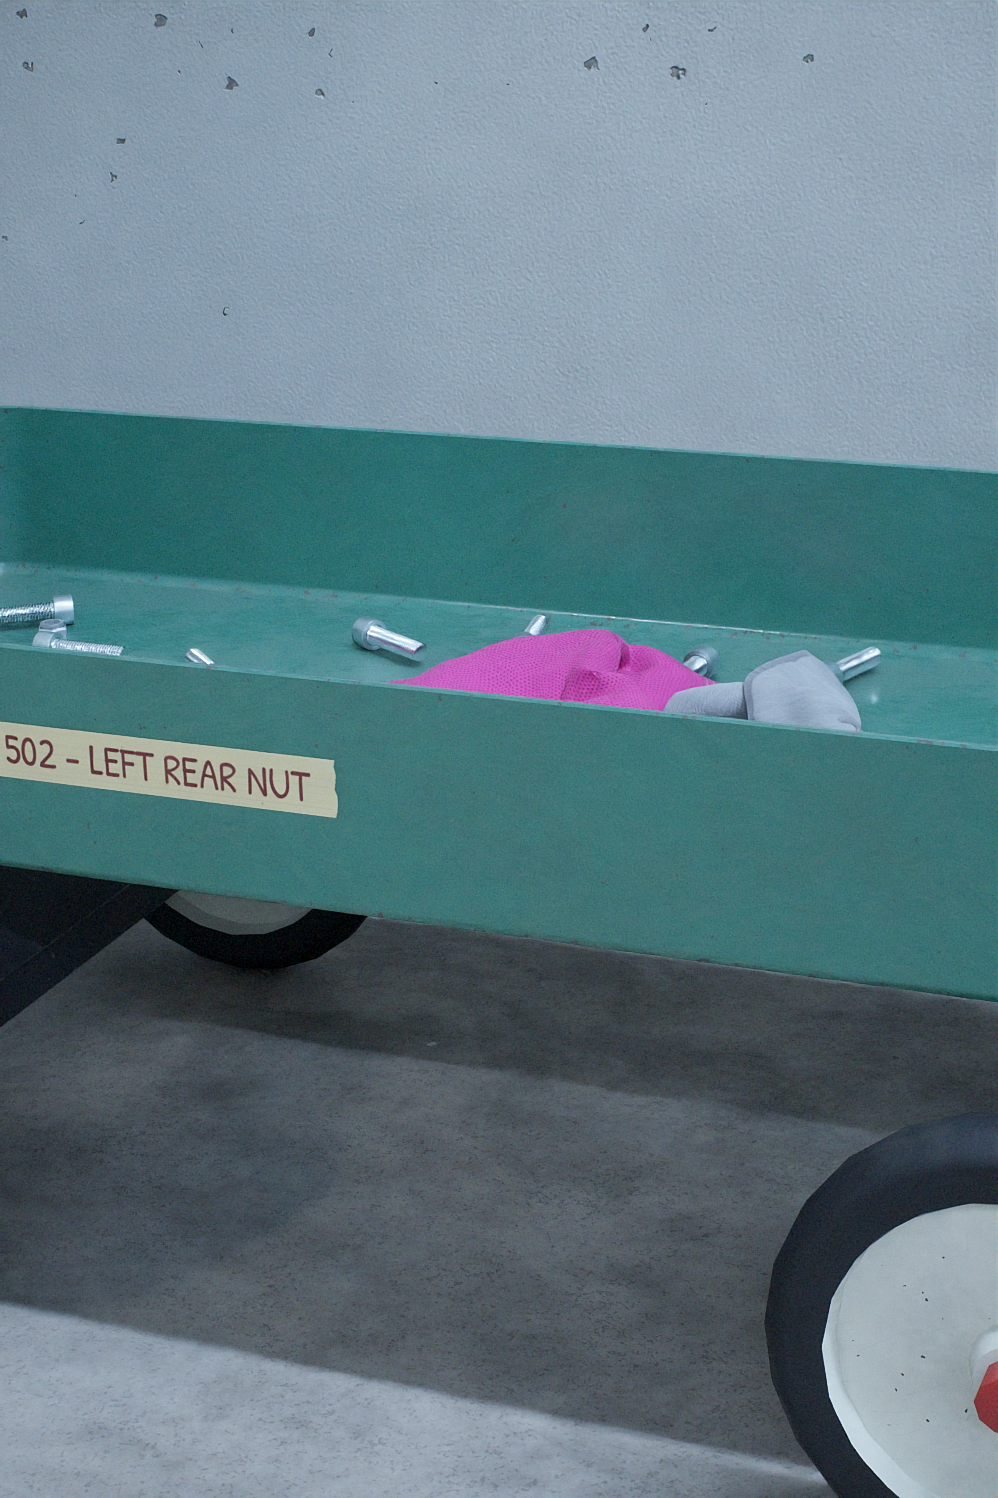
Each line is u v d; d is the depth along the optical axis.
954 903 0.979
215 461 1.492
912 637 1.373
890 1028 1.512
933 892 0.981
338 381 1.632
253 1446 1.146
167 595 1.505
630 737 1.006
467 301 1.583
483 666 1.262
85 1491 1.117
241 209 1.619
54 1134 1.418
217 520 1.504
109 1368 1.205
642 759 1.008
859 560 1.371
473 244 1.570
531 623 1.395
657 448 1.393
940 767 0.964
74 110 1.639
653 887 1.023
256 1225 1.323
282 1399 1.179
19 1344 1.225
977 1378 1.001
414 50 1.545
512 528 1.438
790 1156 1.375
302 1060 1.493
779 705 1.200
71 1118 1.434
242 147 1.605
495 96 1.536
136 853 1.108
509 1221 1.320
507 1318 1.237
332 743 1.056
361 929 1.662
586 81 1.513
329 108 1.577
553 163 1.536
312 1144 1.401
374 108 1.566
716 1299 1.248
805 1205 1.020
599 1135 1.402
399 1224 1.320
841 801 0.983
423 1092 1.453
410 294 1.596
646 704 1.209
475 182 1.558
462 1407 1.170
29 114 1.652
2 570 1.558
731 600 1.404
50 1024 1.545
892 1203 0.992
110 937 1.428
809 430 1.531
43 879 1.348
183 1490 1.117
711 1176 1.358
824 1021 1.523
